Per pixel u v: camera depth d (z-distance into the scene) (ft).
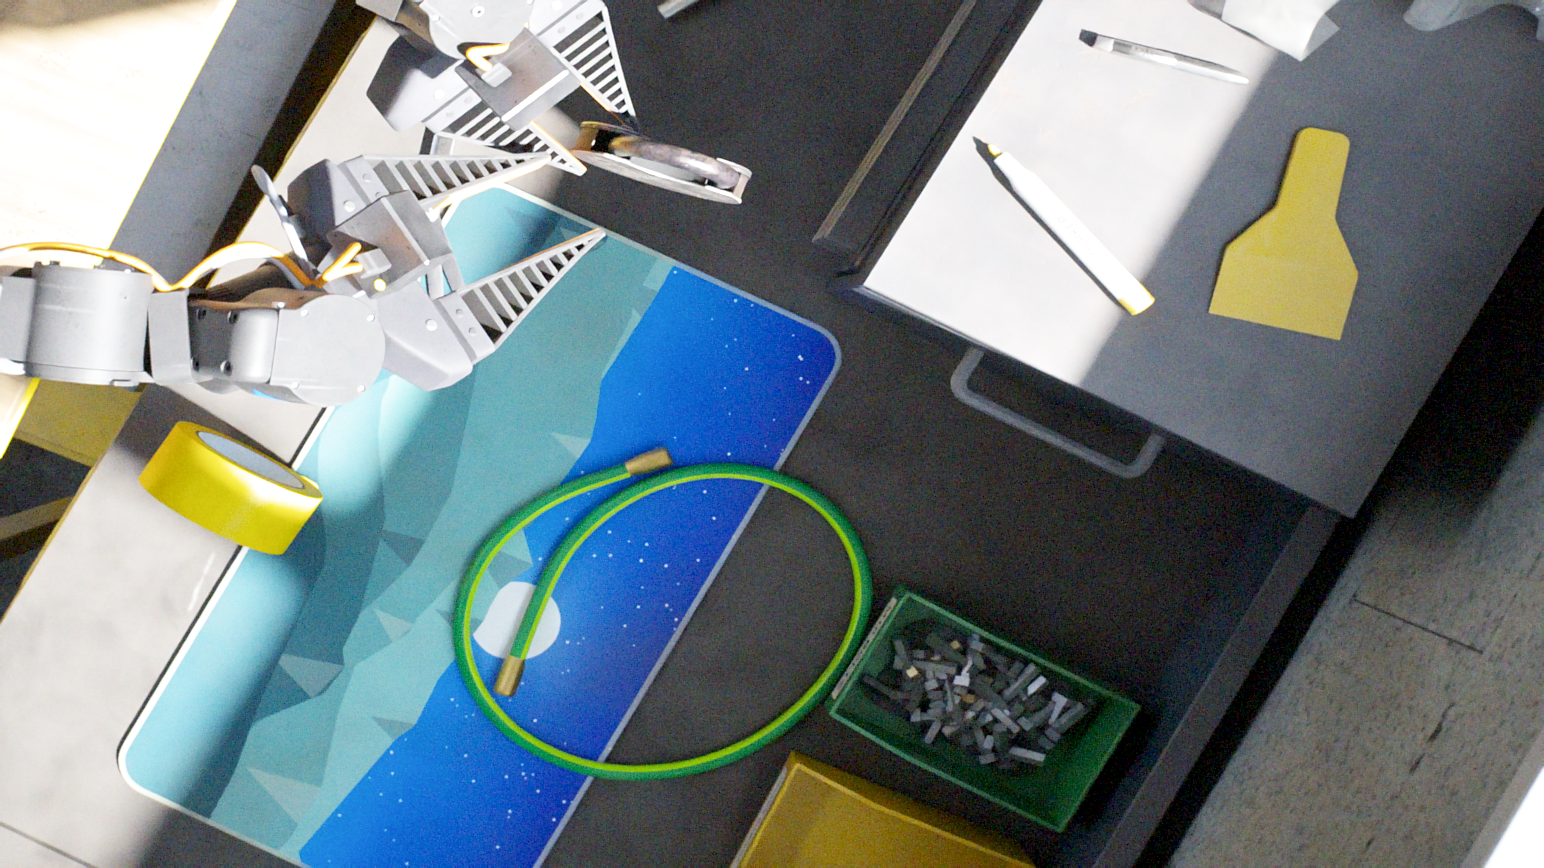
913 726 4.795
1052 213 3.870
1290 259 3.894
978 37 4.308
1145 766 4.584
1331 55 3.934
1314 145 3.905
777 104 4.934
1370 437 3.897
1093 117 3.928
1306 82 3.931
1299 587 4.552
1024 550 4.880
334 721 4.848
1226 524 4.883
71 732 4.860
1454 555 4.135
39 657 4.869
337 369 3.264
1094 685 4.621
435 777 4.841
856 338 4.906
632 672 4.853
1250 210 3.919
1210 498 4.886
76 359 3.172
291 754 4.844
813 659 4.868
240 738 4.846
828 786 4.843
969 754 4.834
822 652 4.869
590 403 4.885
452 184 3.779
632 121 4.058
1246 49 3.934
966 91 4.295
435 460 4.879
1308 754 4.242
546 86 3.454
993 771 4.844
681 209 4.921
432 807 4.838
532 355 4.891
